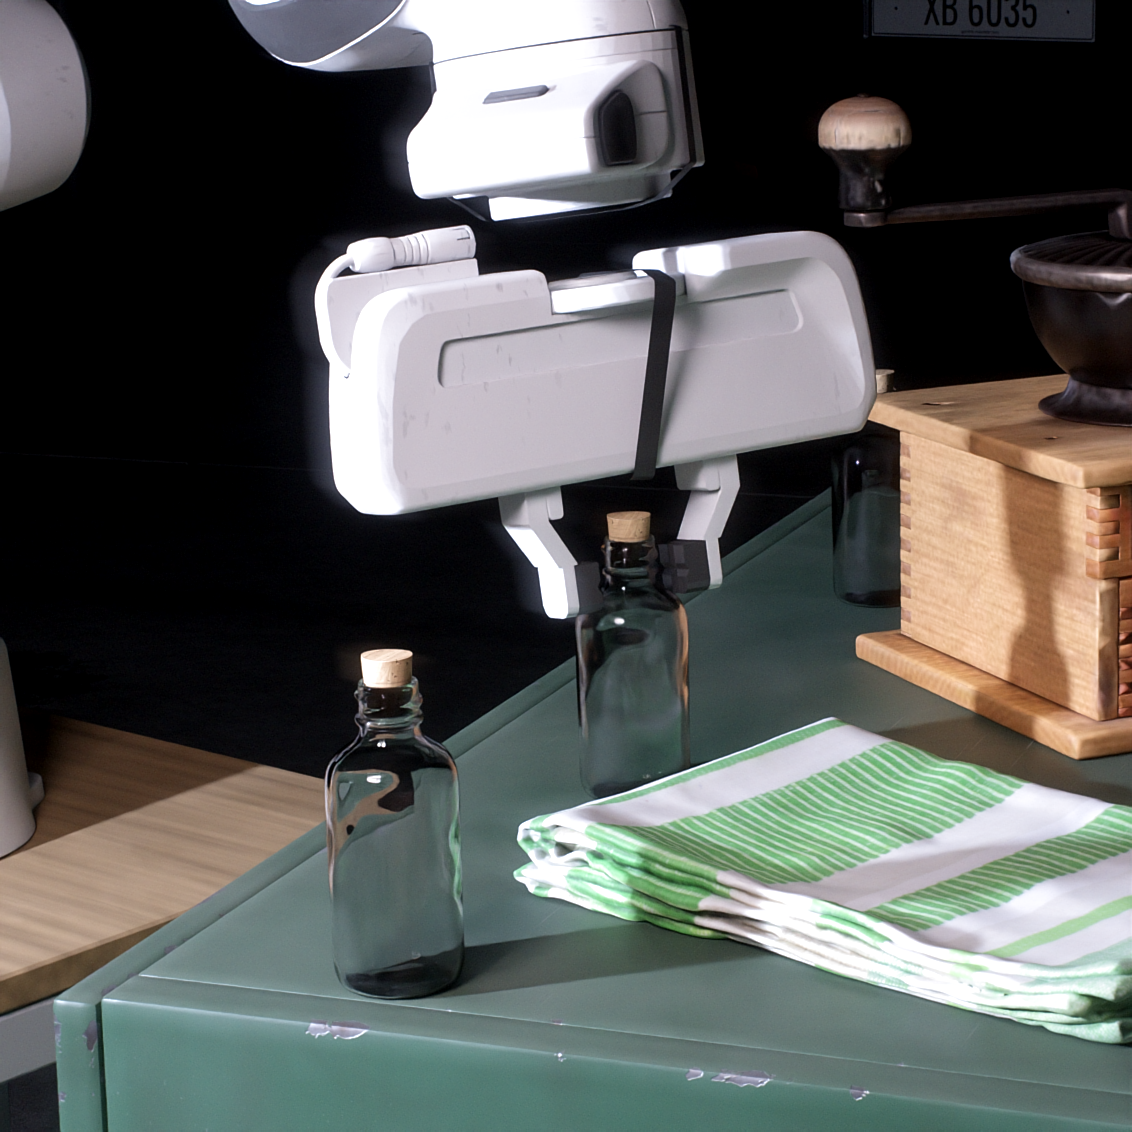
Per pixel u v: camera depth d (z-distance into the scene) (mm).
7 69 1446
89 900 1427
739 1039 936
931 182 6495
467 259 1116
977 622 1278
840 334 1165
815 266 1155
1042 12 6286
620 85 1078
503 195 1120
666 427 1136
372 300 1096
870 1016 951
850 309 1163
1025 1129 882
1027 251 1264
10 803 1502
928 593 1312
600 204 1107
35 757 1646
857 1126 900
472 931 1031
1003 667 1264
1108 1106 882
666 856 1023
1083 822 1090
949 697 1273
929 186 6502
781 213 6850
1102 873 1042
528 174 1052
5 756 1507
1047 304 1244
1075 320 1234
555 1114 934
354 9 1131
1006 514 1249
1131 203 1247
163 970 1005
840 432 1171
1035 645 1240
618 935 1024
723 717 1263
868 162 1193
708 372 1143
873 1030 940
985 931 989
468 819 1145
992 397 1307
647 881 1025
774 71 6781
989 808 1105
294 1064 963
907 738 1229
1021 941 979
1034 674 1243
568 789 1176
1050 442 1214
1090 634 1203
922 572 1315
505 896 1063
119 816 1545
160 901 1423
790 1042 933
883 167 1197
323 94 11432
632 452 1130
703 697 1292
